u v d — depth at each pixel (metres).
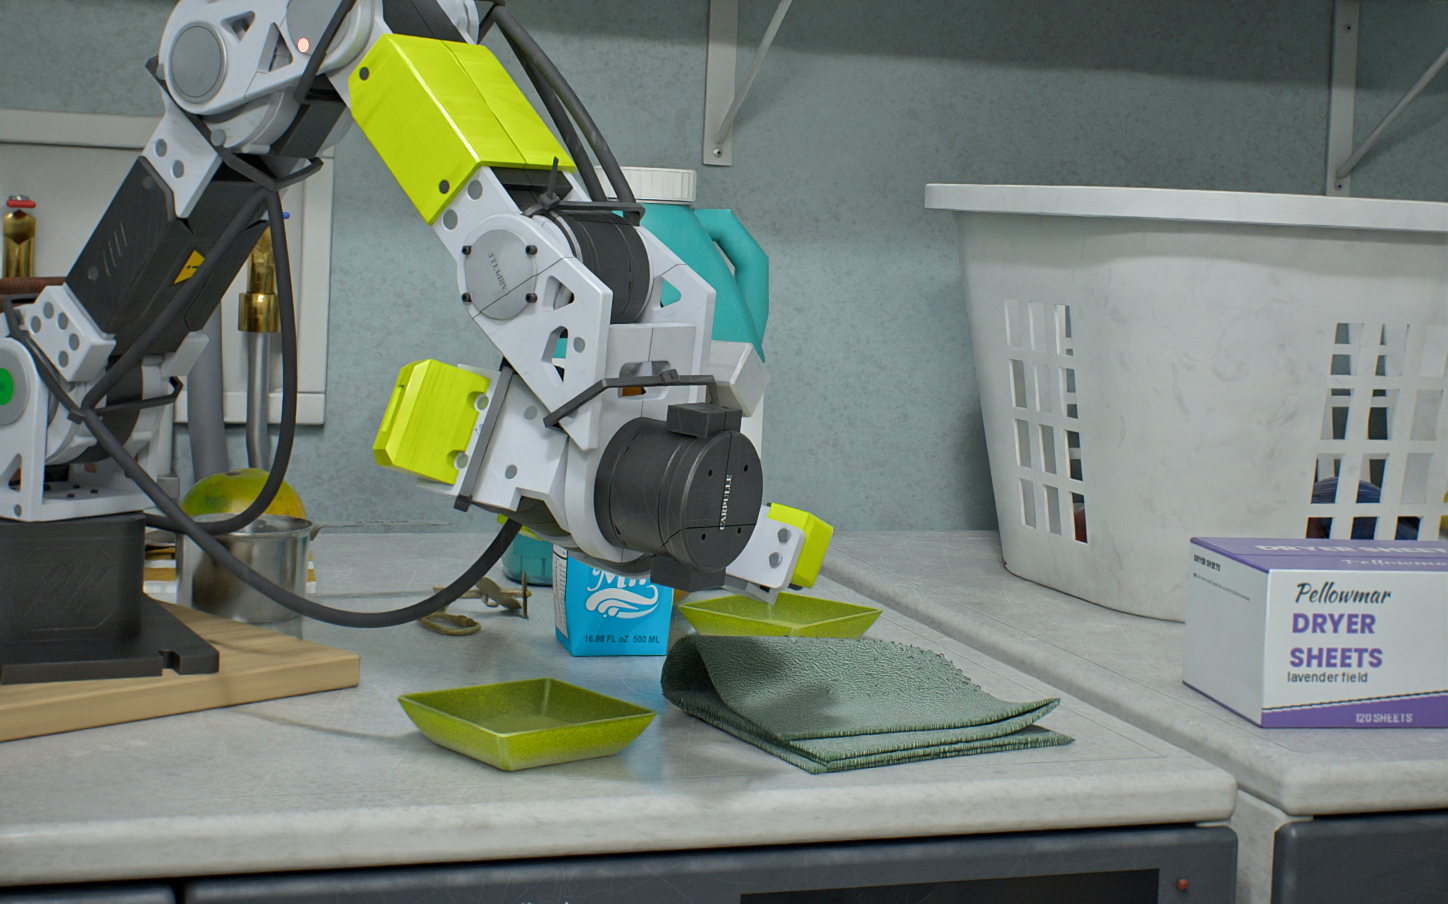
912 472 1.880
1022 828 0.996
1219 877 1.026
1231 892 1.029
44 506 1.068
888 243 1.861
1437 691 1.139
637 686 1.152
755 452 0.908
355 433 1.723
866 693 1.098
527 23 1.751
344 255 1.713
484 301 0.906
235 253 1.069
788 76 1.824
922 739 1.027
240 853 0.880
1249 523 1.385
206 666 1.060
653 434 0.896
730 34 1.800
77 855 0.860
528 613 1.340
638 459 0.888
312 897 0.889
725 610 1.304
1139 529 1.410
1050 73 1.902
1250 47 1.965
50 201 1.636
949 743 1.035
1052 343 1.470
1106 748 1.064
